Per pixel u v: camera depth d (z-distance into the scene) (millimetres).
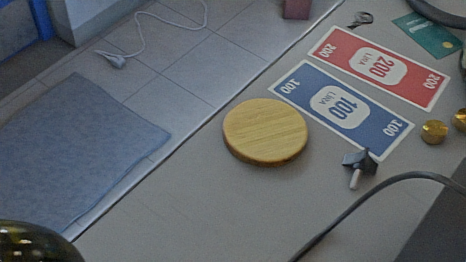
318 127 550
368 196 435
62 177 1669
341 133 545
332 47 623
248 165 520
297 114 547
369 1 679
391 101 574
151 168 516
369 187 506
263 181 509
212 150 531
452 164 524
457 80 595
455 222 367
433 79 594
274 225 481
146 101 1873
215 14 2164
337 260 461
